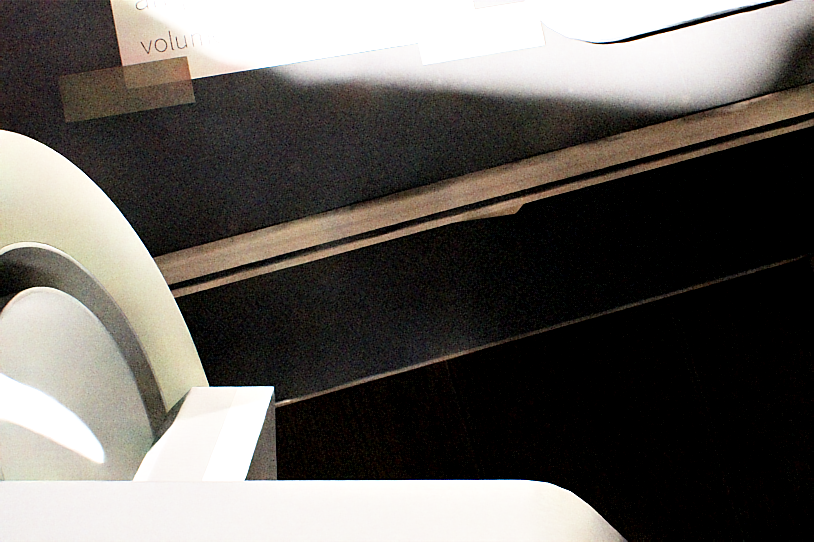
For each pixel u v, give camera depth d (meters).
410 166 0.479
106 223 0.179
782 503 1.297
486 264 1.211
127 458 0.176
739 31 0.497
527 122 0.485
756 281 1.326
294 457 1.262
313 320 1.190
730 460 1.298
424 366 1.285
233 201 0.472
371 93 0.482
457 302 1.204
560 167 0.498
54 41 0.474
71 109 0.471
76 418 0.178
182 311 1.181
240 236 0.472
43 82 0.472
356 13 0.485
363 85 0.482
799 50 0.499
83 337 0.173
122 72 0.474
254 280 1.190
